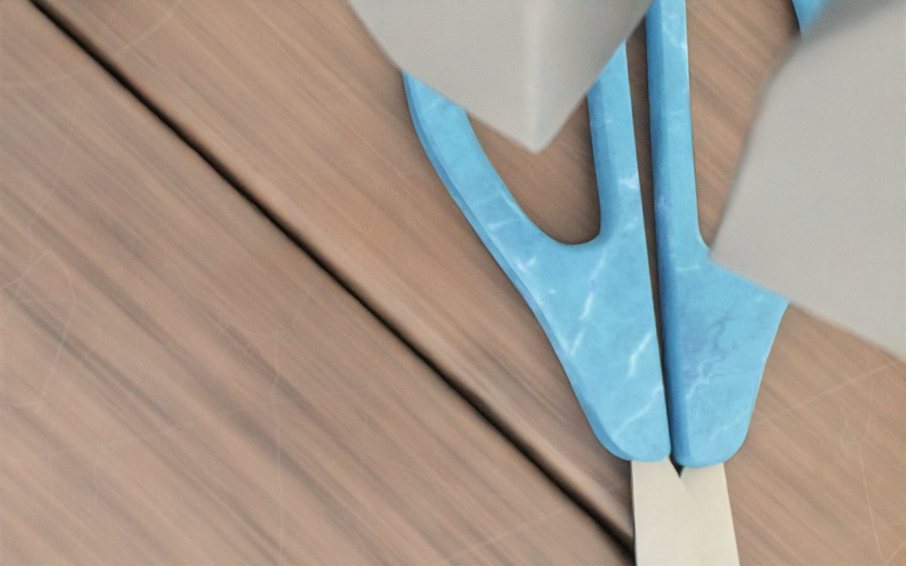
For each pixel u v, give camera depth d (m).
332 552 0.094
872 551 0.107
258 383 0.097
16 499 0.089
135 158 0.100
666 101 0.112
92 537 0.090
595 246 0.104
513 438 0.104
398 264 0.104
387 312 0.103
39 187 0.097
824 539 0.106
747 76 0.121
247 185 0.104
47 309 0.094
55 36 0.102
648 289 0.104
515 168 0.110
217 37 0.106
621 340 0.101
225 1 0.108
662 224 0.109
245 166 0.103
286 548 0.093
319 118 0.106
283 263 0.101
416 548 0.096
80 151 0.099
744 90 0.120
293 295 0.100
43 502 0.089
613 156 0.107
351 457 0.097
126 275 0.097
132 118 0.101
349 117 0.107
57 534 0.089
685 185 0.109
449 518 0.097
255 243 0.101
